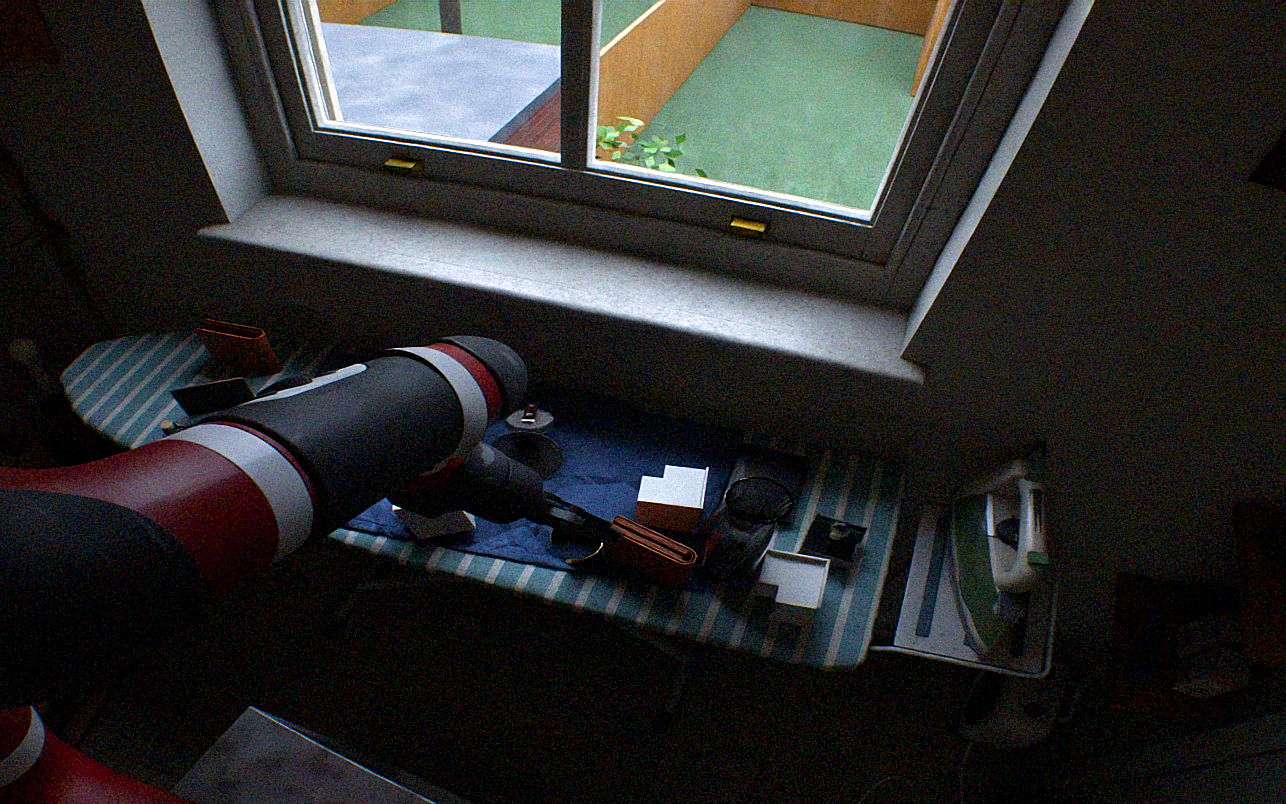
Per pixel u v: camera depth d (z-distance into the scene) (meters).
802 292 1.049
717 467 1.083
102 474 0.288
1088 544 1.250
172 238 1.162
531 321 1.114
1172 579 1.281
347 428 0.396
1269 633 0.885
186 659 1.654
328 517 0.372
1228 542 1.134
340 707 1.616
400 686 1.663
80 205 1.145
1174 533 1.153
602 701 1.673
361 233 1.083
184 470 0.311
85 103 0.927
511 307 1.097
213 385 1.047
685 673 1.706
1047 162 0.680
